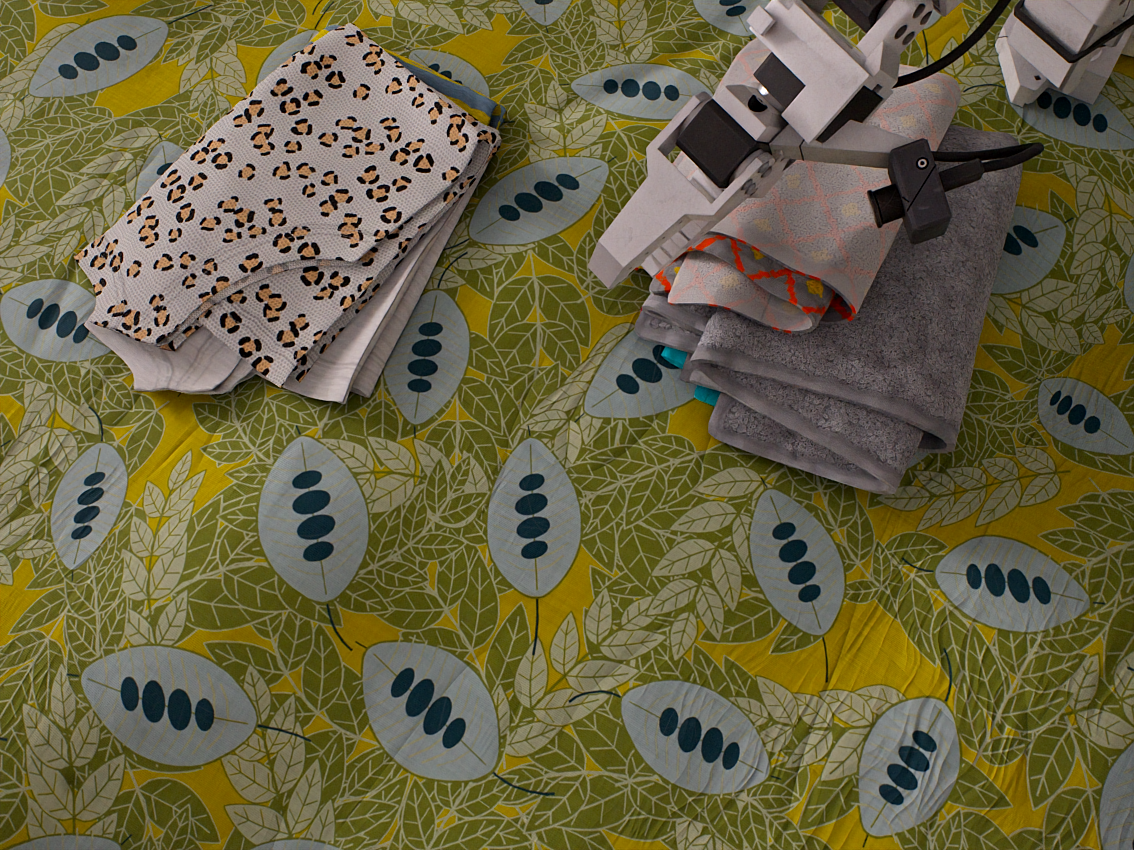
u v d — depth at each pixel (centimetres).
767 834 49.2
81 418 58.8
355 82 63.9
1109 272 60.7
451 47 68.2
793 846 48.9
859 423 52.1
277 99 63.4
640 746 50.7
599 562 54.3
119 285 60.4
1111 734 49.7
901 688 51.5
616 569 54.1
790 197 54.4
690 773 50.3
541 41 68.6
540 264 60.0
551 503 55.5
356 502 55.0
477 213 62.2
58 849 50.8
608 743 50.8
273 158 61.8
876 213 45.7
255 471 55.8
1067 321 59.6
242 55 69.1
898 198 45.5
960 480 55.9
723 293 53.6
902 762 50.1
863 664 52.3
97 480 57.5
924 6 43.2
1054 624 51.5
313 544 54.0
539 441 56.7
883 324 53.0
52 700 52.5
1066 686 50.4
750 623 53.0
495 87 67.0
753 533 54.5
